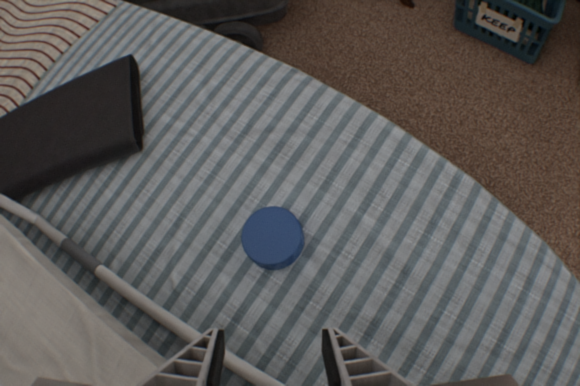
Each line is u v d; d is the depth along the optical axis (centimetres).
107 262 28.6
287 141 30.1
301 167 29.2
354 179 28.4
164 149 31.3
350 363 12.0
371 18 146.3
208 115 31.9
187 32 35.7
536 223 112.0
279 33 148.9
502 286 24.5
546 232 110.7
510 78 130.2
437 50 137.6
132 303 27.3
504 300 24.2
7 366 15.7
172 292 27.2
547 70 129.8
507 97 127.8
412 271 25.7
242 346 25.4
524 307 23.8
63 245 28.6
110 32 37.5
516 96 127.5
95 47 37.0
